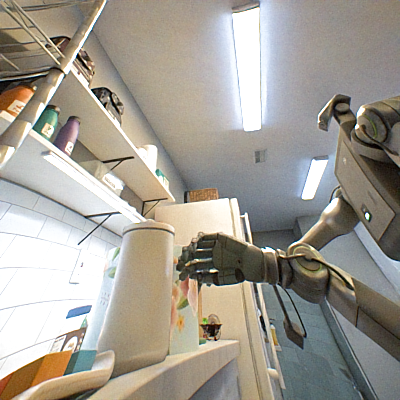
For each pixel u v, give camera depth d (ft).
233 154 8.887
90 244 3.724
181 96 6.473
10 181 2.723
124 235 1.904
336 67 5.885
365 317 1.410
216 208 5.903
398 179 1.894
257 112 6.815
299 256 1.524
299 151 8.829
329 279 1.492
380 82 6.339
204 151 8.674
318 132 7.940
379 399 11.046
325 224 3.050
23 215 2.774
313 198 12.372
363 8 4.873
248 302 4.617
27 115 1.277
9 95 2.289
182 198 9.732
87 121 3.514
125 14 4.718
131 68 5.716
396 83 6.403
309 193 11.428
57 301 3.146
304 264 1.515
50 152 2.291
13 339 2.788
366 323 1.411
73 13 4.418
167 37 5.115
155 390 1.214
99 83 4.829
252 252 1.610
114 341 1.490
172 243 1.937
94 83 4.645
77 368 1.201
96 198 3.222
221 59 5.584
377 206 2.149
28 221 2.819
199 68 5.764
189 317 2.122
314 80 6.179
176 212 6.089
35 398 0.951
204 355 2.045
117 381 1.288
